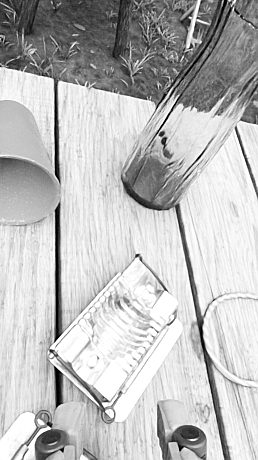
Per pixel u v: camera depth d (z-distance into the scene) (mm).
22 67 1450
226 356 324
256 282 381
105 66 1653
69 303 295
